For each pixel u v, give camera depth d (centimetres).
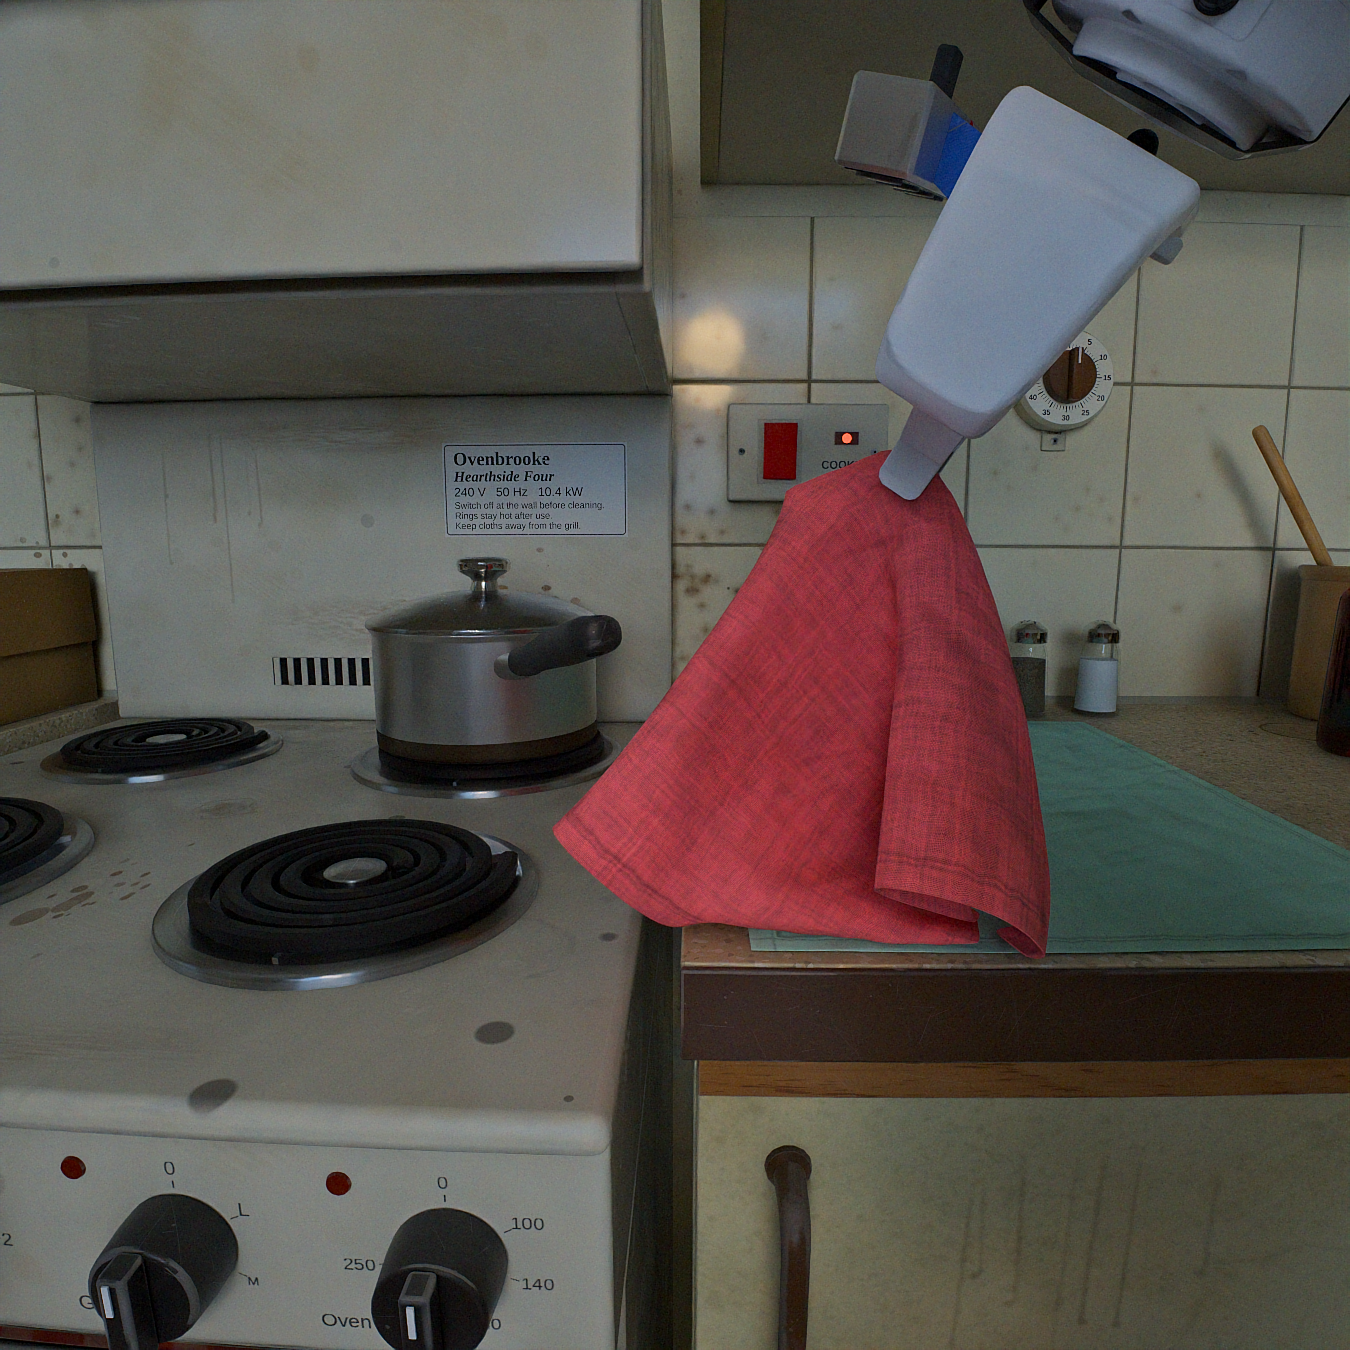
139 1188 25.1
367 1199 24.9
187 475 74.7
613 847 31.3
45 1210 25.4
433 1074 25.8
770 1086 33.8
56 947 33.5
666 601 75.4
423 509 74.6
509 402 72.9
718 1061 33.7
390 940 32.8
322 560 75.6
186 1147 24.8
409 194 40.0
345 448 73.9
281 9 38.7
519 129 39.4
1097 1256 35.0
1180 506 77.5
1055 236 18.3
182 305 44.3
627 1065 30.7
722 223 74.6
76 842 44.0
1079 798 49.6
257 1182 25.0
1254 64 19.4
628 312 46.9
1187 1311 35.4
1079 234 18.1
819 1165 34.6
